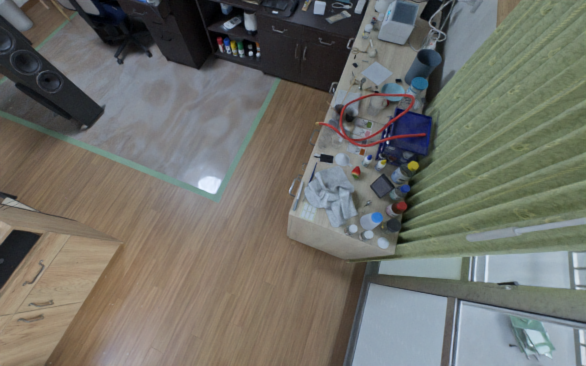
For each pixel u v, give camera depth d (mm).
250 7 1708
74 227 1450
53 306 1279
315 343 1416
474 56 876
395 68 1227
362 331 1327
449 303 745
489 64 733
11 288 1039
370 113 1119
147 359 1393
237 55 2255
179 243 1650
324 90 2166
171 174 1855
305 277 1557
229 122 2039
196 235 1670
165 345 1419
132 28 2465
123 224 1705
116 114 2084
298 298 1510
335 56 1762
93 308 1499
